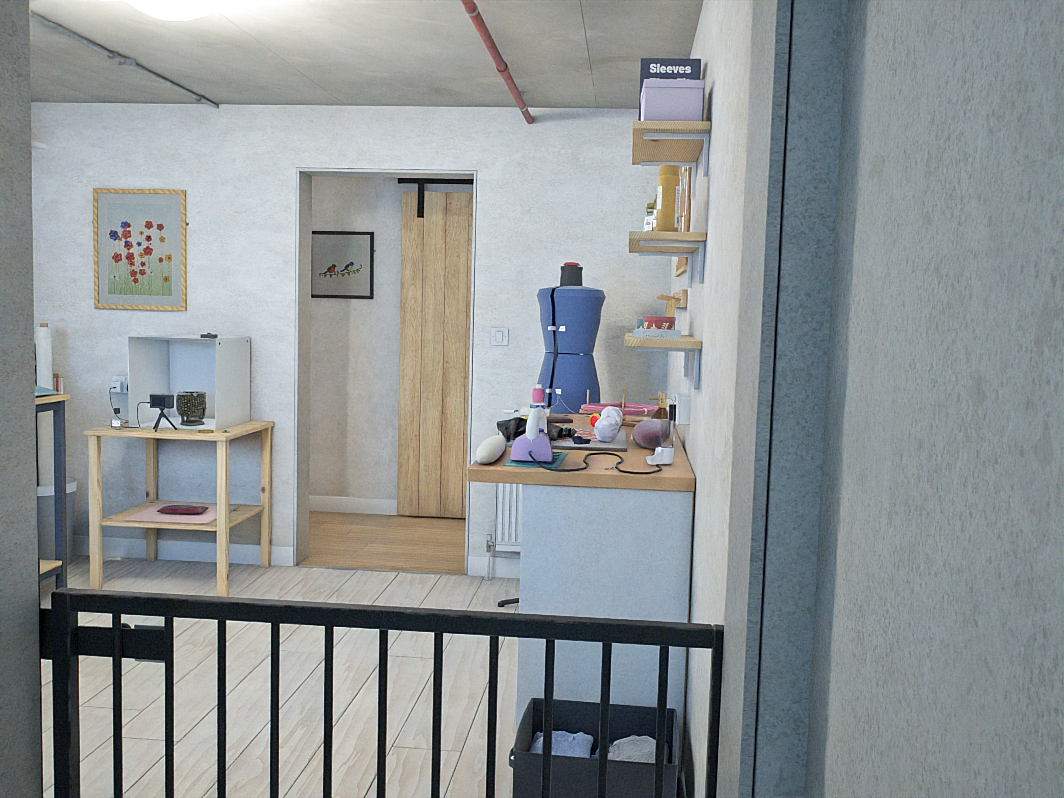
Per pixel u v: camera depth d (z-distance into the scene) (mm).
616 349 4877
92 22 3537
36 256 5111
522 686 2753
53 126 5044
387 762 2957
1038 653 464
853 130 898
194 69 4217
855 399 852
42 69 4299
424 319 6256
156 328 5084
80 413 5161
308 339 5185
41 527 4869
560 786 2362
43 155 5062
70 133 5039
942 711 596
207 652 3836
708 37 2817
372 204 6287
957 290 597
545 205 4850
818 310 970
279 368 5043
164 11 3038
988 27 561
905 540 687
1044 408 467
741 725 1011
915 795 643
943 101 638
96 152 5035
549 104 4729
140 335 4724
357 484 6451
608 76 4130
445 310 6239
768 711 1009
